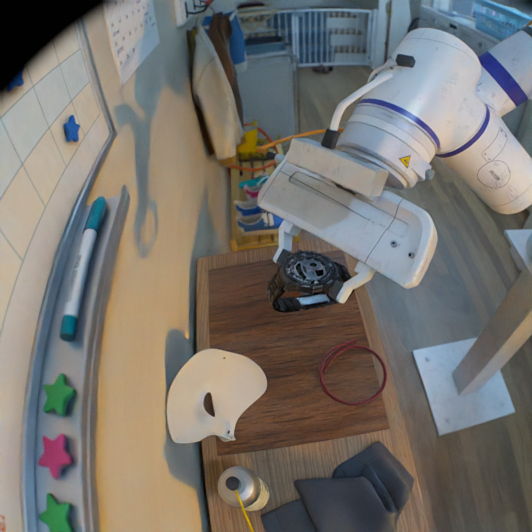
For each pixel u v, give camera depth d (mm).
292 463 560
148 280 475
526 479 1263
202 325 671
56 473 158
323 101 2582
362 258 353
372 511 488
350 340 656
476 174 373
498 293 1672
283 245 393
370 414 595
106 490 269
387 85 295
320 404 602
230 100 843
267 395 609
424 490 1265
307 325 669
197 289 710
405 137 305
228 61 861
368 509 491
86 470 165
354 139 317
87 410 181
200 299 698
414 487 541
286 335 660
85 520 148
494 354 1104
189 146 796
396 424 588
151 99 473
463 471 1293
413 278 335
